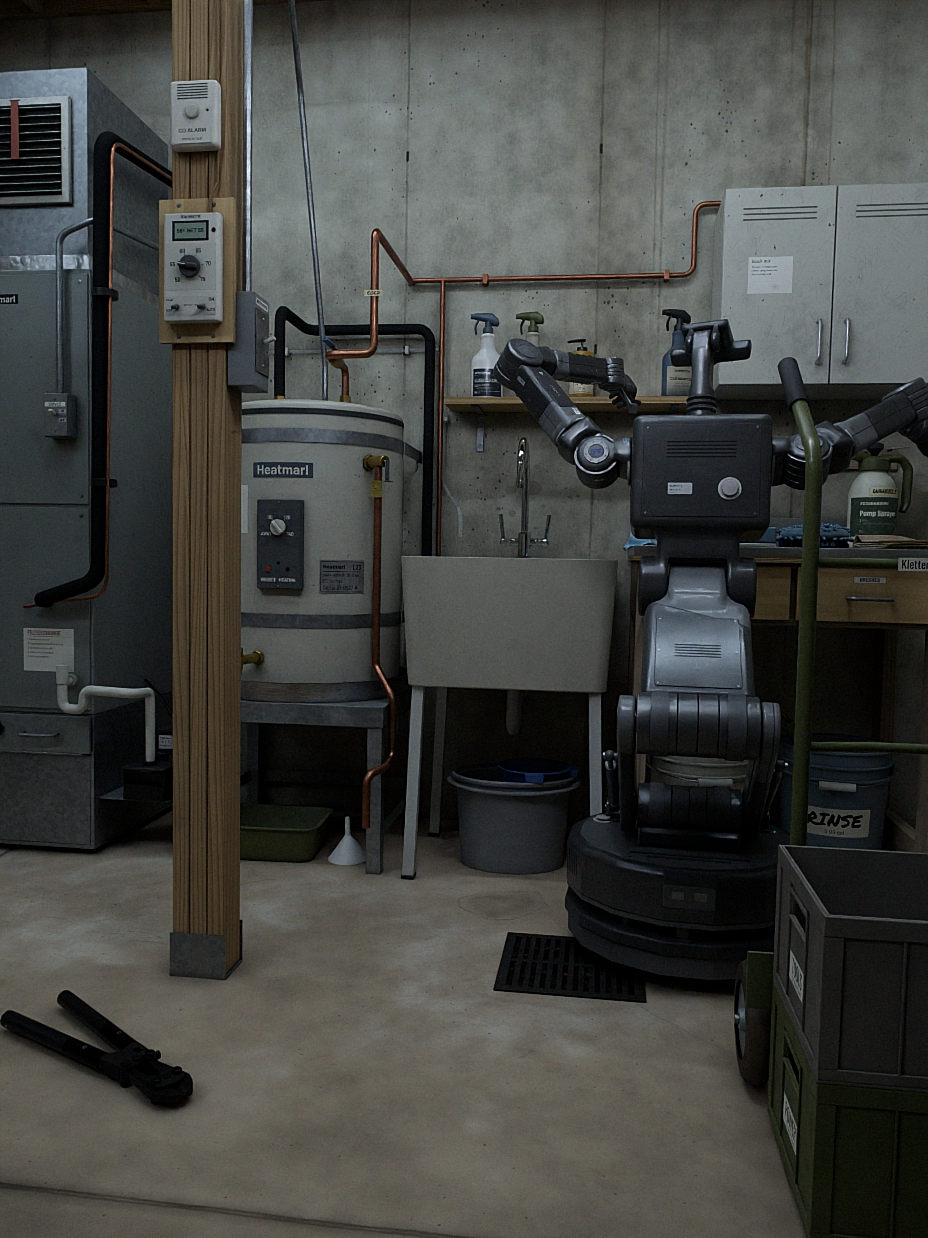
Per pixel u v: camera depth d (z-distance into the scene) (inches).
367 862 103.13
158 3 122.83
